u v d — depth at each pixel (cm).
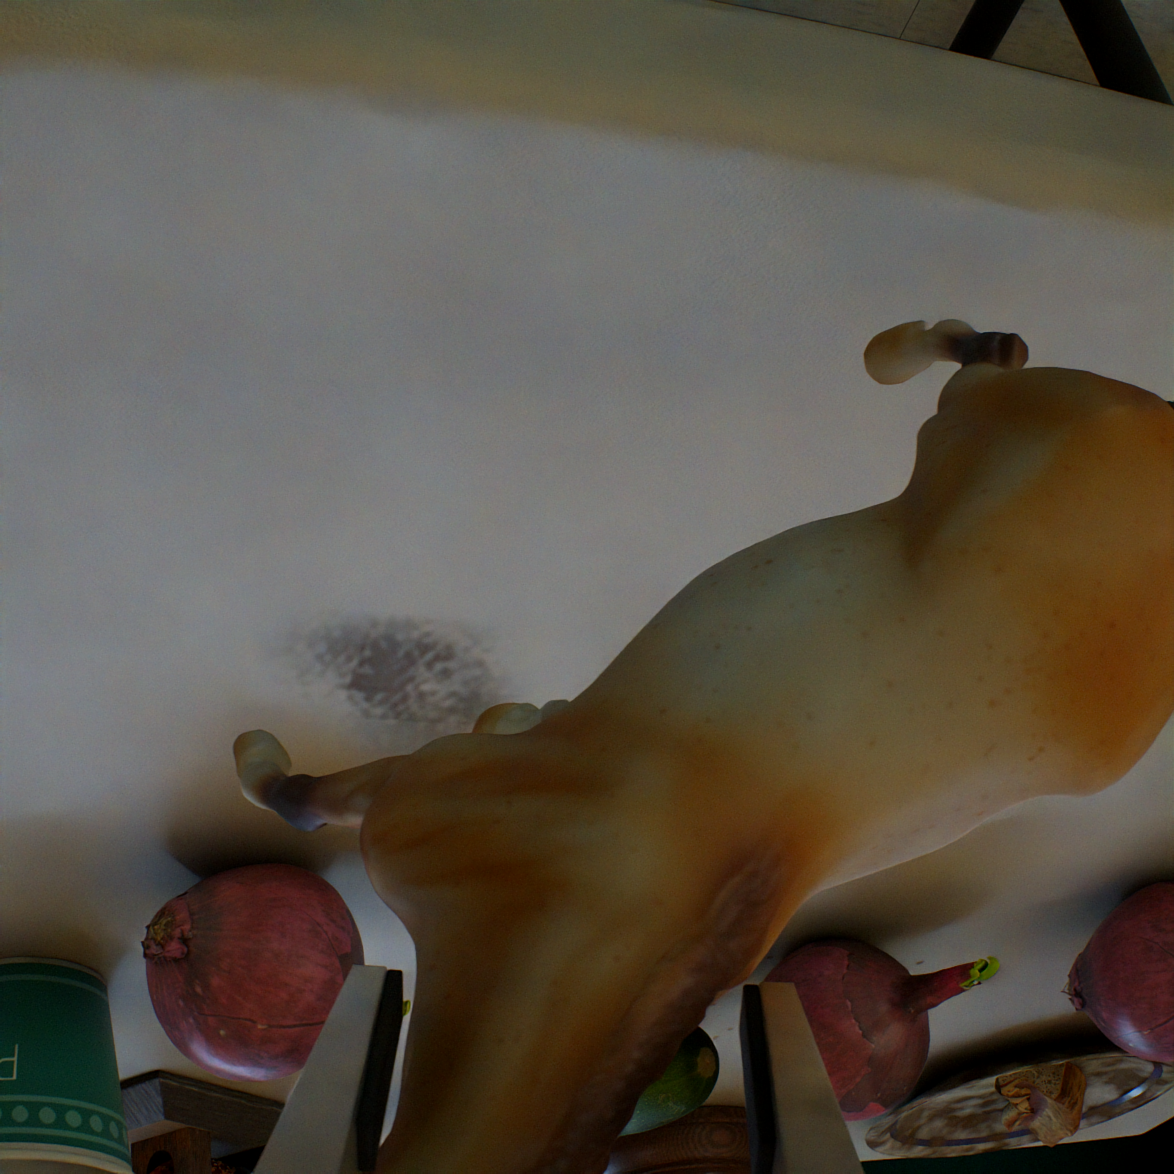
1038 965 73.0
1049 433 23.0
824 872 22.6
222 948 51.2
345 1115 18.3
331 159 31.2
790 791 22.0
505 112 30.8
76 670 45.0
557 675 47.6
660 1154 84.2
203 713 47.5
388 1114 81.6
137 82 29.1
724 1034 75.7
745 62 32.5
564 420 38.3
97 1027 61.2
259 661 45.5
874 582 22.5
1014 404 24.7
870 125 32.7
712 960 21.0
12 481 38.1
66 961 61.8
